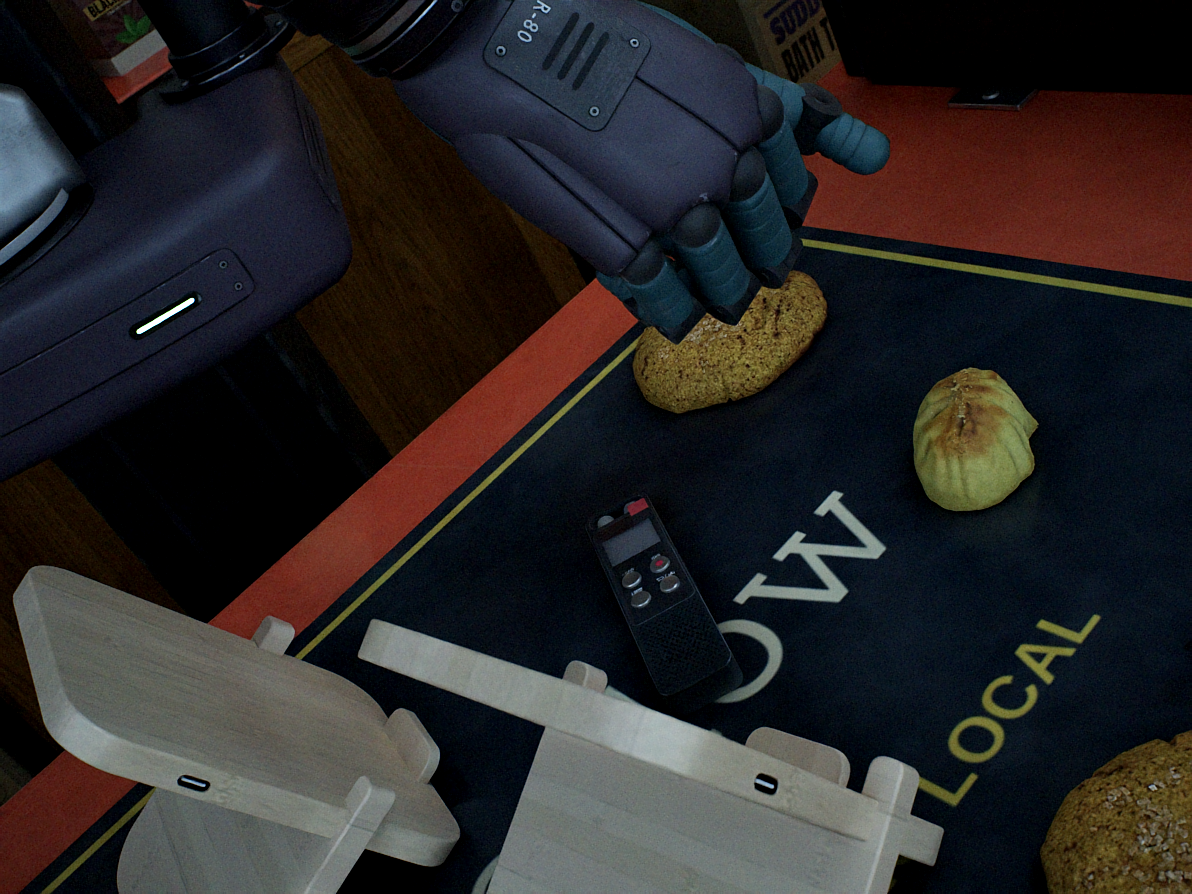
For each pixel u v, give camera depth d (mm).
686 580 437
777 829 312
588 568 481
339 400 964
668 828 330
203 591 941
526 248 1910
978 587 398
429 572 520
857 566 425
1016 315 489
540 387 594
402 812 390
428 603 505
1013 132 591
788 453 483
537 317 1949
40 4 800
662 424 530
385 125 1731
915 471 448
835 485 459
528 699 264
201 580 936
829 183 626
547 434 560
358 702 455
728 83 389
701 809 327
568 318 632
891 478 450
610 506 485
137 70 1560
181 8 748
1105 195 526
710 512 476
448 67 370
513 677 269
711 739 252
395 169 1754
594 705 254
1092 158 549
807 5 2211
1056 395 447
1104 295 477
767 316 525
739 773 259
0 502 1531
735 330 525
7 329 616
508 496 537
